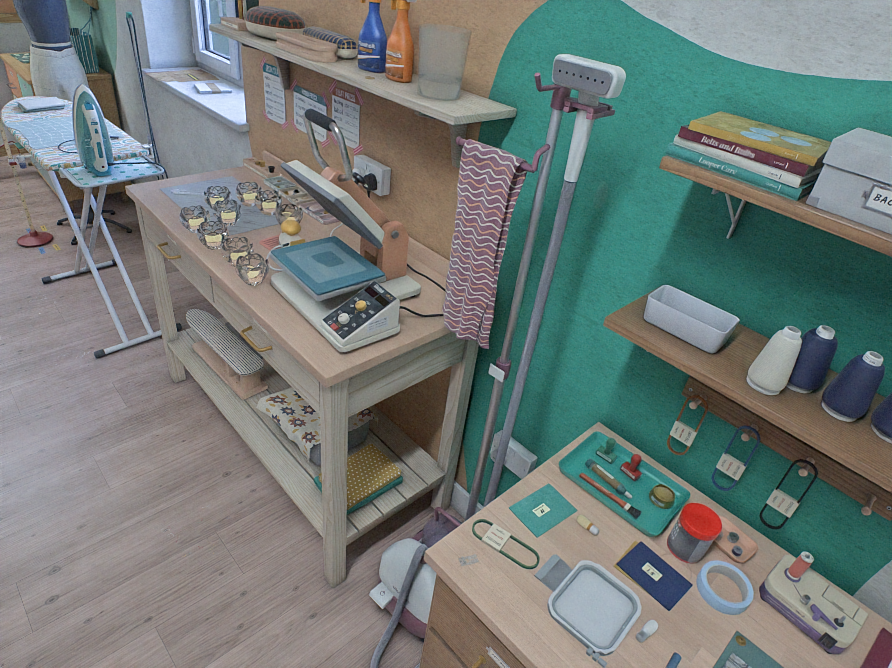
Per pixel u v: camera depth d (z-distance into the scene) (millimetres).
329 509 1543
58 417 2190
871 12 788
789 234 969
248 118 2283
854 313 933
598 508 1179
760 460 1142
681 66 1010
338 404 1330
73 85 2894
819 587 1016
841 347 964
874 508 988
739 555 1108
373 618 1692
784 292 1006
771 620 1006
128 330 2690
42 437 2099
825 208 765
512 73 1283
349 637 1636
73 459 2035
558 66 916
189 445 2158
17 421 2147
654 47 1033
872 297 905
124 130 3581
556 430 1555
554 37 1176
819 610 966
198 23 2875
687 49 992
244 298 1460
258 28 1680
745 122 898
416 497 1870
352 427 1867
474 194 1176
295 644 1601
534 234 1173
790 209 778
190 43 2986
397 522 1984
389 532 1947
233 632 1607
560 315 1413
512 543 1086
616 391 1360
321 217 1893
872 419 854
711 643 960
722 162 840
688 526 1050
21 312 2707
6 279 2921
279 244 1706
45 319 2684
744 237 1027
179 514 1905
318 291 1332
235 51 2669
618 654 929
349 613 1696
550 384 1516
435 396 1936
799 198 791
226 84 2737
